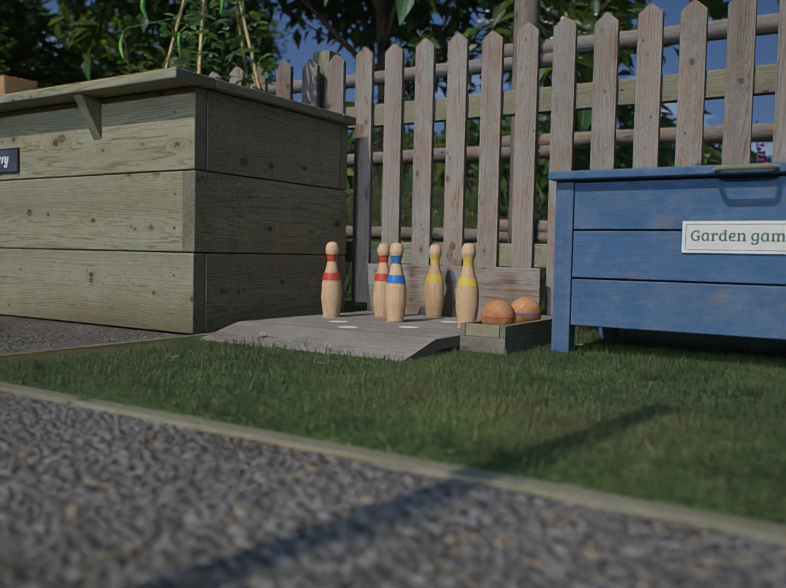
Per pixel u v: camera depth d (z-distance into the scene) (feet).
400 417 3.579
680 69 7.046
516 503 2.406
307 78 9.328
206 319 7.027
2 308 8.459
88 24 15.773
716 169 5.374
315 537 2.082
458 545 2.046
